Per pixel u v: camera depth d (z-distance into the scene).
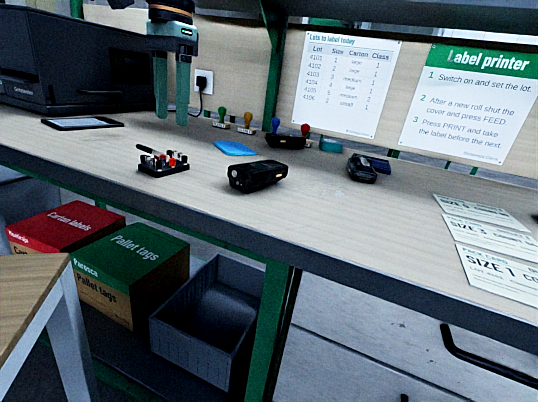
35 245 1.031
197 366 0.827
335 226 0.419
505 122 0.774
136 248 1.052
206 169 0.569
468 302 0.302
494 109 0.773
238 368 0.863
